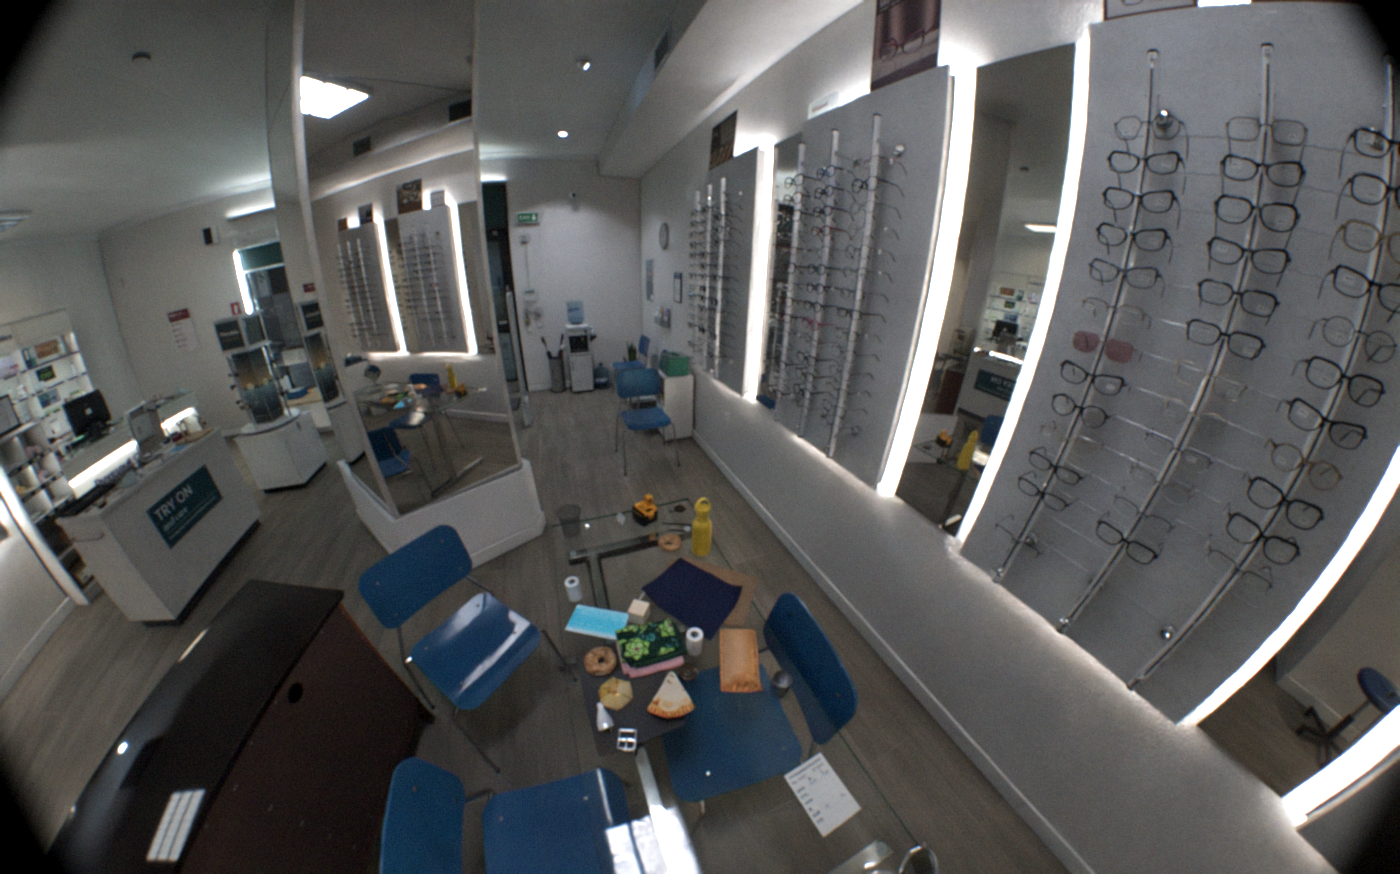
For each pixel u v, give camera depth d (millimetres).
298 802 487
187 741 343
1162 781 458
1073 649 786
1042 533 832
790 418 1984
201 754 340
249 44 805
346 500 2491
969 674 1138
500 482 2046
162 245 2142
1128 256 481
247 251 2792
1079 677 757
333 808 581
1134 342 575
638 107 2267
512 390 5017
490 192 3823
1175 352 496
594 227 4508
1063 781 733
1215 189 342
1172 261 463
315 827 497
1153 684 517
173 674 448
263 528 2020
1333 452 216
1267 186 249
